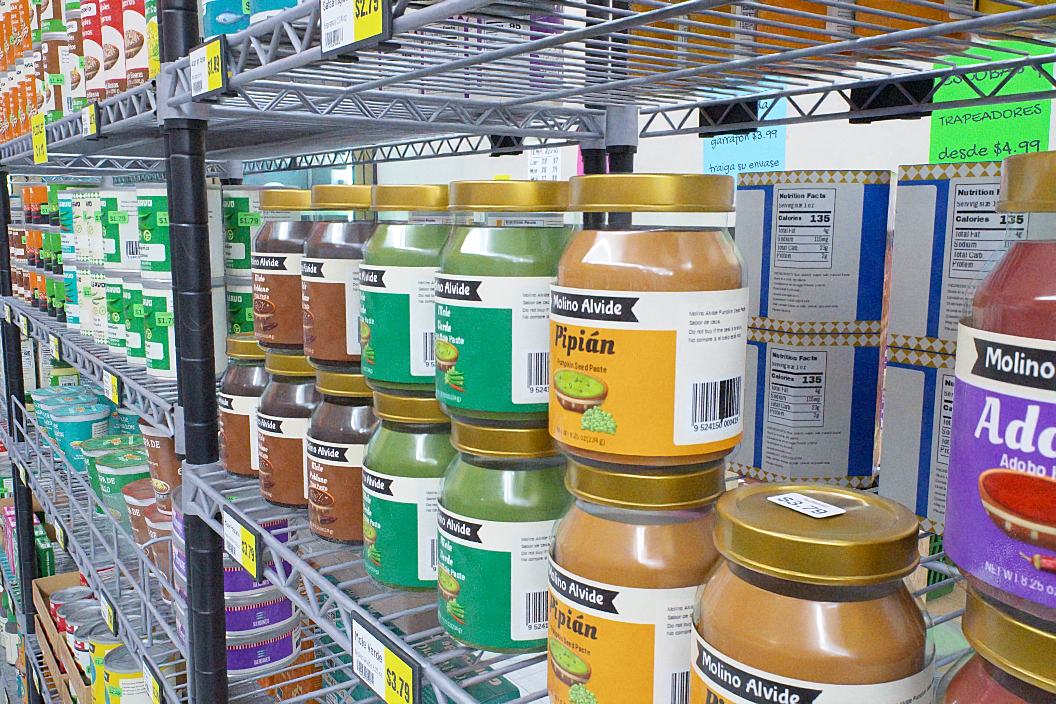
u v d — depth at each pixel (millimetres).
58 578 1828
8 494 2281
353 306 516
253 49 610
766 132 2707
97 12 991
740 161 2795
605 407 322
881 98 719
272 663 896
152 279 873
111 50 926
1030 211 205
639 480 329
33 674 1720
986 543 212
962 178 544
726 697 280
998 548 209
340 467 532
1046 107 2074
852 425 667
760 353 681
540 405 390
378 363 462
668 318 313
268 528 877
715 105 851
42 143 1183
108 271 1019
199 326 713
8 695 2206
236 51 629
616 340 317
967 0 601
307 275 528
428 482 462
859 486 674
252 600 876
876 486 750
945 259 557
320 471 539
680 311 313
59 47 1205
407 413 465
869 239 647
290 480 601
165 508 1031
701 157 2925
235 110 732
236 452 672
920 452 581
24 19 1341
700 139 2922
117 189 999
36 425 1511
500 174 3855
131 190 1000
